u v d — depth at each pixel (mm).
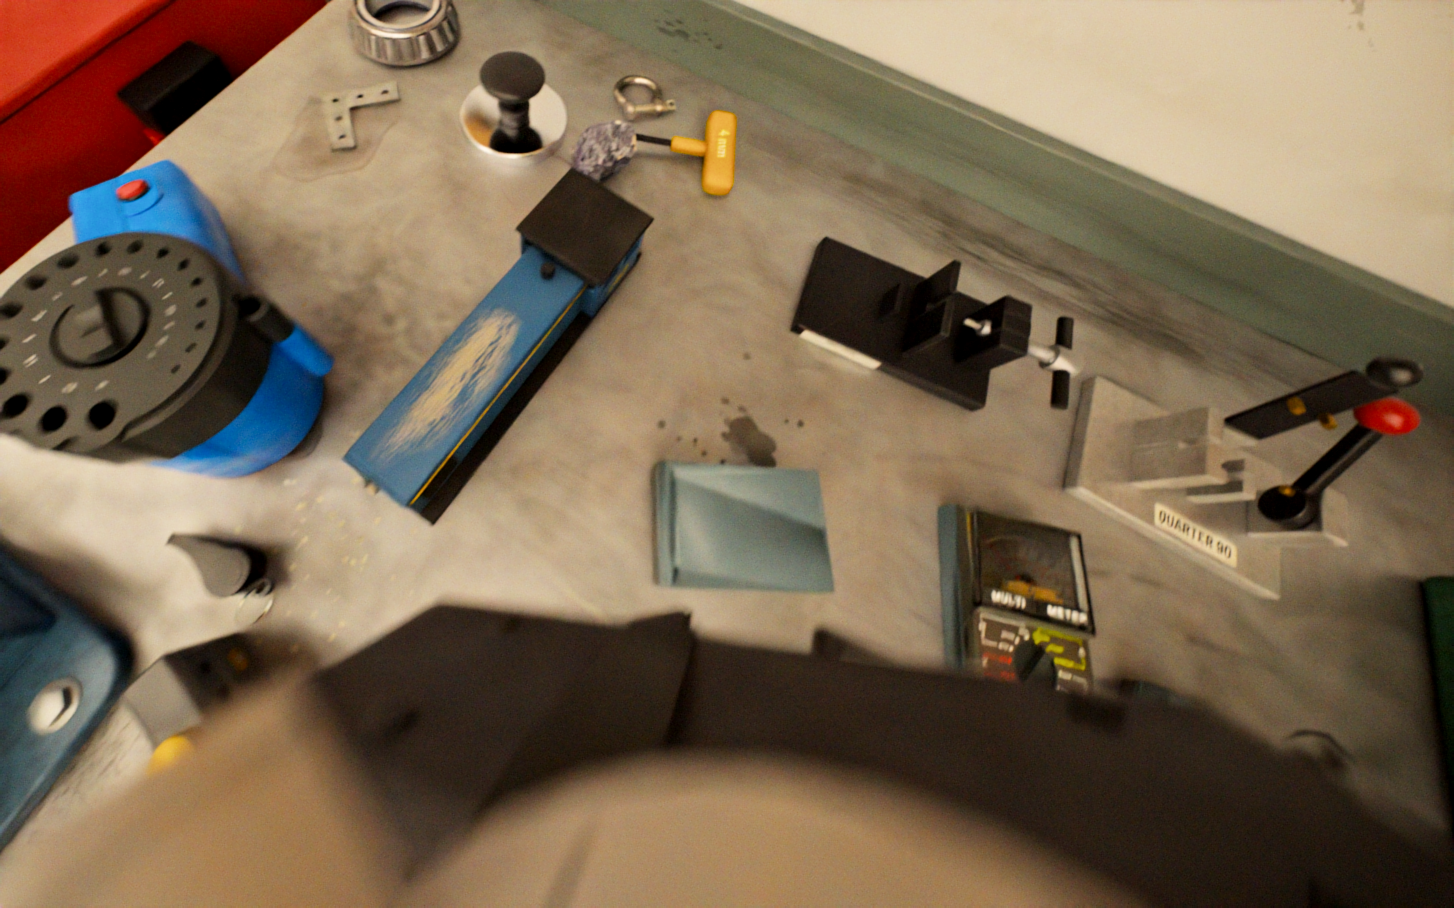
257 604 300
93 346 217
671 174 447
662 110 460
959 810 57
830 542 336
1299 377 412
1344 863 51
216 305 235
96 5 431
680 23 463
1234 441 344
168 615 295
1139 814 57
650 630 96
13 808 248
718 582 292
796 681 84
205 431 244
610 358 376
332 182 418
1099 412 374
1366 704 322
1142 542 351
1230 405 397
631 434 355
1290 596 344
